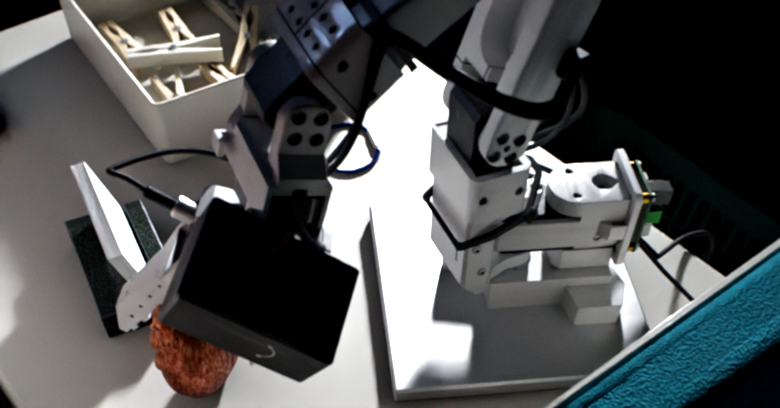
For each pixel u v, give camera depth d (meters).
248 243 0.322
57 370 0.491
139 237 0.528
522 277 0.493
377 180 0.592
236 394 0.482
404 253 0.534
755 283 0.407
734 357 0.377
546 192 0.467
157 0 0.712
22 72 0.666
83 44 0.661
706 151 2.036
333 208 0.575
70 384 0.485
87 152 0.608
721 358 0.376
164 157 0.596
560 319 0.502
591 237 0.474
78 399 0.479
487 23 0.387
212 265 0.313
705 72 2.202
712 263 1.813
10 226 0.562
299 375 0.346
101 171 0.596
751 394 0.395
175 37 0.671
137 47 0.663
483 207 0.421
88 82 0.658
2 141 0.615
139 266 0.492
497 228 0.439
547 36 0.356
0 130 0.619
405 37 0.314
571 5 0.348
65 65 0.672
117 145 0.613
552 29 0.354
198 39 0.652
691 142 2.056
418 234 0.545
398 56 0.338
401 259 0.531
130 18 0.707
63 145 0.613
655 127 2.090
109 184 0.588
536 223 0.463
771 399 0.422
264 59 0.354
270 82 0.347
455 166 0.419
